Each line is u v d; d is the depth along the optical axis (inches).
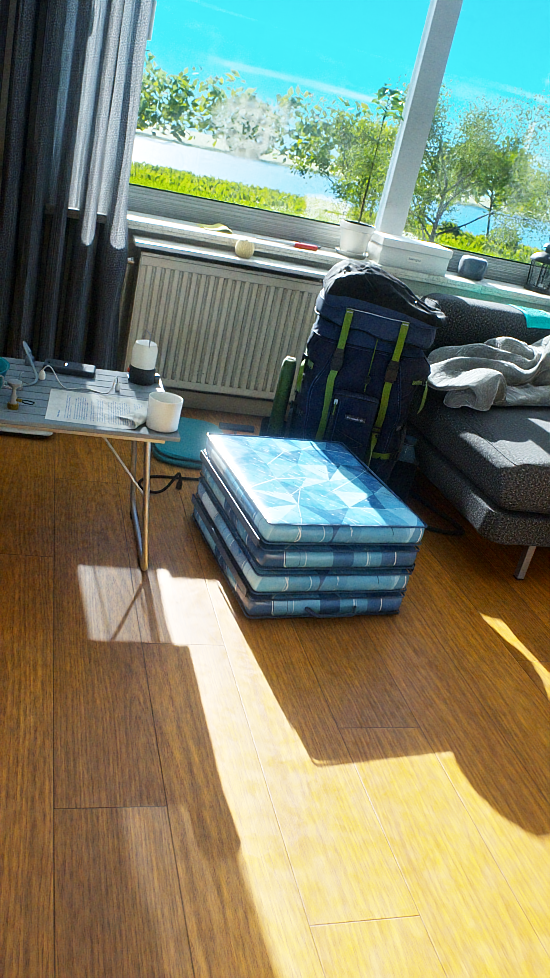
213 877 49.68
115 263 109.27
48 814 51.34
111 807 52.99
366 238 125.65
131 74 100.31
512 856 56.37
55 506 89.37
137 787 55.06
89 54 103.97
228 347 120.71
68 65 103.85
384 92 117.32
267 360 123.05
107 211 111.86
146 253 111.73
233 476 81.50
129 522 89.66
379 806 58.24
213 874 49.88
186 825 52.97
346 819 56.42
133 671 66.34
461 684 74.60
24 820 50.50
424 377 97.21
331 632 78.04
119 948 44.03
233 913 47.62
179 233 115.48
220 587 81.27
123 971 42.85
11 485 91.67
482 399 97.39
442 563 96.96
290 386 103.45
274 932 47.02
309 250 123.17
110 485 97.14
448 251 127.29
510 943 49.61
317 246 126.11
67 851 49.11
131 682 65.03
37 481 93.97
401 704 69.93
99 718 60.44
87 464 101.19
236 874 50.24
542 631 86.91
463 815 59.13
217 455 86.04
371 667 74.09
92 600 74.38
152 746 58.97
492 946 49.15
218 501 85.64
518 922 51.21
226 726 62.66
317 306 96.64
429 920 50.02
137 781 55.56
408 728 67.12
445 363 106.20
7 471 94.67
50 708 60.27
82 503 91.38
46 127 100.16
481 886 53.34
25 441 103.54
